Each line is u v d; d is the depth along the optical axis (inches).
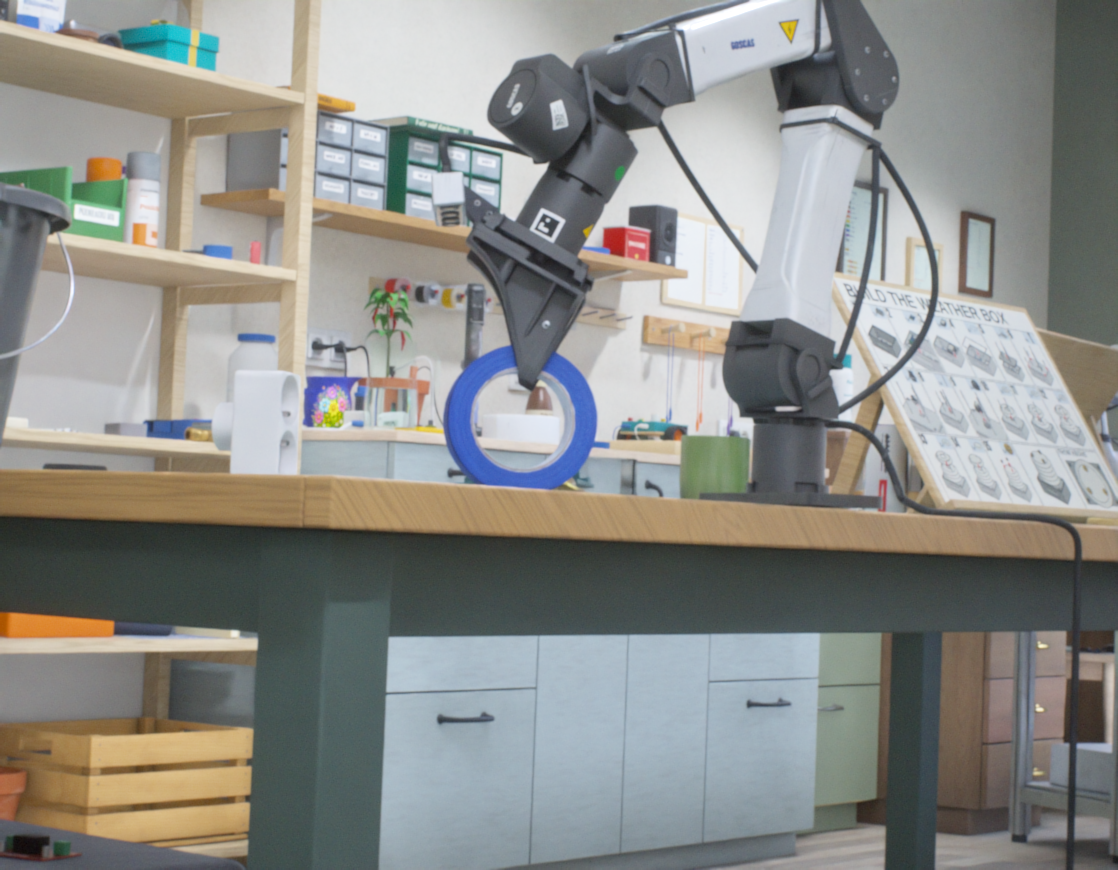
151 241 175.27
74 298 181.49
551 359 72.88
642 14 238.43
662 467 201.00
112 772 181.85
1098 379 139.29
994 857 222.98
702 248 245.76
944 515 82.53
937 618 82.00
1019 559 86.66
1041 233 304.76
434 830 178.32
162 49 175.91
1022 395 113.17
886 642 246.08
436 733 178.55
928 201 282.47
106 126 184.02
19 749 170.22
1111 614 92.48
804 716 217.92
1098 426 231.82
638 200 237.77
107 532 63.85
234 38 194.90
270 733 58.47
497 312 219.72
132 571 63.12
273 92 177.44
